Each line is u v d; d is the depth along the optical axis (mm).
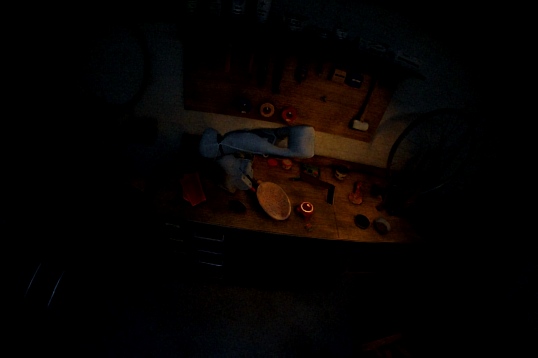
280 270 1404
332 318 1591
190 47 1025
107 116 1160
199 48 1031
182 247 1260
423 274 2010
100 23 884
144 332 1238
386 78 1098
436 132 1323
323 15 920
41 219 987
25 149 1137
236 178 870
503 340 1119
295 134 689
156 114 1319
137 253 1677
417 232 1236
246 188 921
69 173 1706
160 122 1360
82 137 1363
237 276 1502
